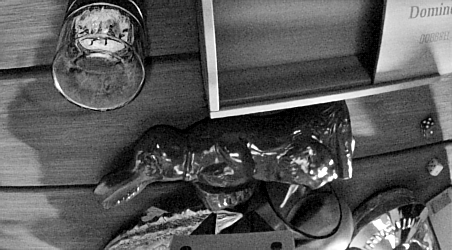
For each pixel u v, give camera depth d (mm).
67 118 398
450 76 342
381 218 407
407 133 389
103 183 399
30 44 354
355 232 437
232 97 324
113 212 477
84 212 480
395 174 427
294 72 332
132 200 462
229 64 347
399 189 429
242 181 345
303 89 313
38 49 356
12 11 337
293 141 332
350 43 327
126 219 484
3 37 352
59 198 468
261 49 337
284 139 335
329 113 318
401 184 438
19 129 410
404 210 397
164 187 447
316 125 323
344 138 310
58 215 487
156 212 473
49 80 374
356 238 430
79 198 465
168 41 344
